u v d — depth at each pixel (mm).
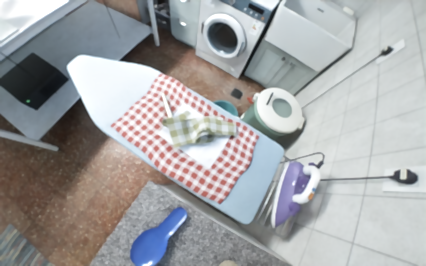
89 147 1336
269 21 1219
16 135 893
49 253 1037
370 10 941
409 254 250
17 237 1025
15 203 1105
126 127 575
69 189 1205
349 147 553
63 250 1059
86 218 1157
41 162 1235
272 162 604
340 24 1095
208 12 1236
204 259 436
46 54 1326
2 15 666
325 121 806
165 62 1722
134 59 1689
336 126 695
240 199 547
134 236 432
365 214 370
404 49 520
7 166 1180
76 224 1132
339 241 391
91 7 1590
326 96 937
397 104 446
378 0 902
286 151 1058
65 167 1254
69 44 1392
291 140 1081
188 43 1811
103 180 1268
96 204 1202
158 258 405
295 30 1009
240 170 577
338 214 444
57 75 1156
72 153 1298
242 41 1269
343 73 879
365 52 763
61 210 1146
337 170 549
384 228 313
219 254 445
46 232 1079
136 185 1294
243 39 1255
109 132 562
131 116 590
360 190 421
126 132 569
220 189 549
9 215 1071
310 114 1020
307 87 1348
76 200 1187
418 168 307
